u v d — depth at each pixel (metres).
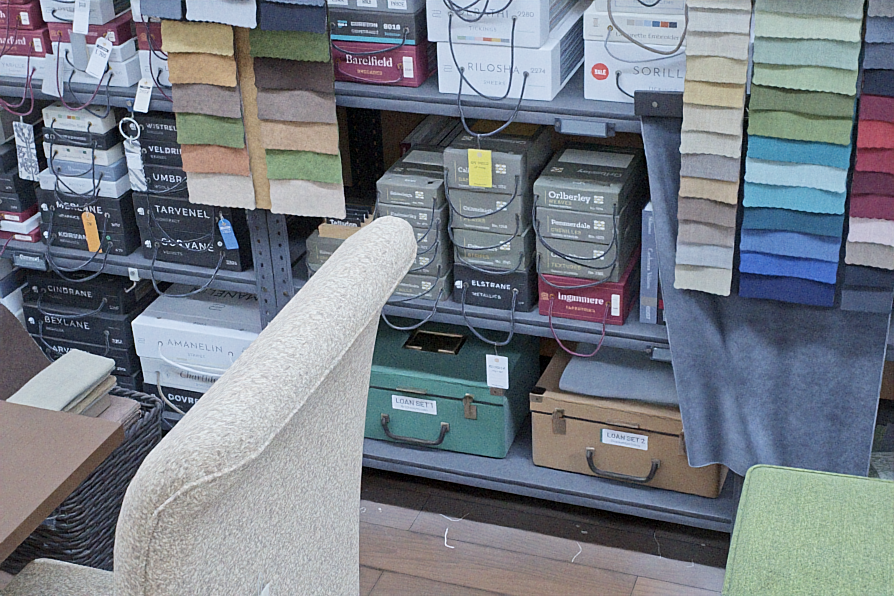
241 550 1.318
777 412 2.327
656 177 2.173
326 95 2.324
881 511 1.694
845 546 1.642
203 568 1.238
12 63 2.597
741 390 2.302
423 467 2.677
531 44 2.216
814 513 1.698
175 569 1.197
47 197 2.721
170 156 2.572
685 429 2.373
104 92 2.531
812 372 2.253
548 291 2.417
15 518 1.576
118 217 2.679
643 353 2.637
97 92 2.537
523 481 2.609
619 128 2.209
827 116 2.011
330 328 1.304
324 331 1.296
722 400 2.339
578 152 2.445
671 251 2.218
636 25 2.168
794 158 2.056
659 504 2.528
